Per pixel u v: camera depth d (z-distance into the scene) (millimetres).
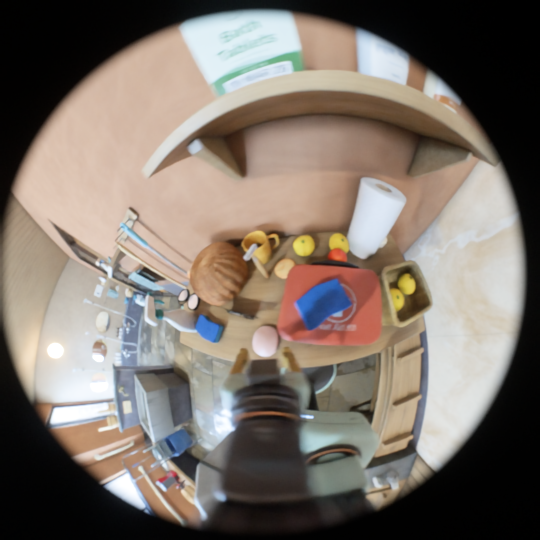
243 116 51
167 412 369
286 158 174
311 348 243
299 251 340
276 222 372
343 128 70
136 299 1831
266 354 260
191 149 75
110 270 339
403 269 190
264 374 74
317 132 98
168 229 363
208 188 244
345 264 248
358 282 203
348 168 155
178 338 1251
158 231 360
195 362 1023
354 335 160
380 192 112
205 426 498
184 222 347
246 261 431
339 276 227
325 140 111
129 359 1138
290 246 399
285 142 136
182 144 57
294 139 126
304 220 352
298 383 73
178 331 1304
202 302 416
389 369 224
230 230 407
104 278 979
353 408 325
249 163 190
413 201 120
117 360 818
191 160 156
